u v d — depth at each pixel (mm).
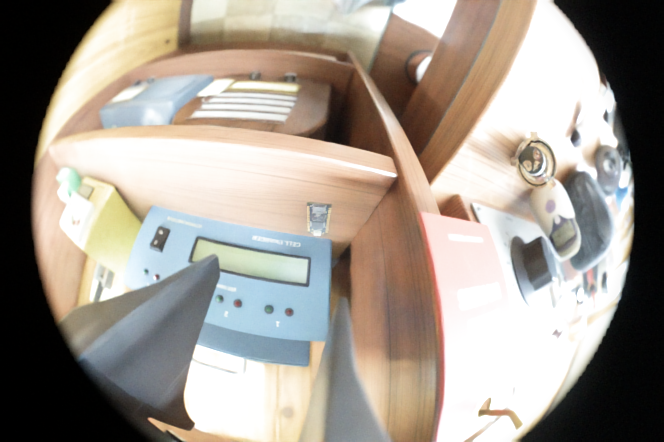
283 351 122
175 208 145
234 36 495
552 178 69
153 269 109
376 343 93
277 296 134
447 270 51
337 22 490
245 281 134
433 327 56
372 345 97
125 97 192
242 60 308
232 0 341
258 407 190
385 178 112
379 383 73
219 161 102
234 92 251
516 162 102
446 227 63
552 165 69
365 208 138
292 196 128
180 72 290
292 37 541
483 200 156
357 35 536
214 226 154
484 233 68
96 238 80
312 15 463
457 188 144
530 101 64
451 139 119
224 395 185
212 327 116
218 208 143
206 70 308
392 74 503
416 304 72
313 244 171
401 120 348
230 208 142
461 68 167
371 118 182
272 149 98
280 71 343
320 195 127
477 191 145
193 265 53
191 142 88
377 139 158
